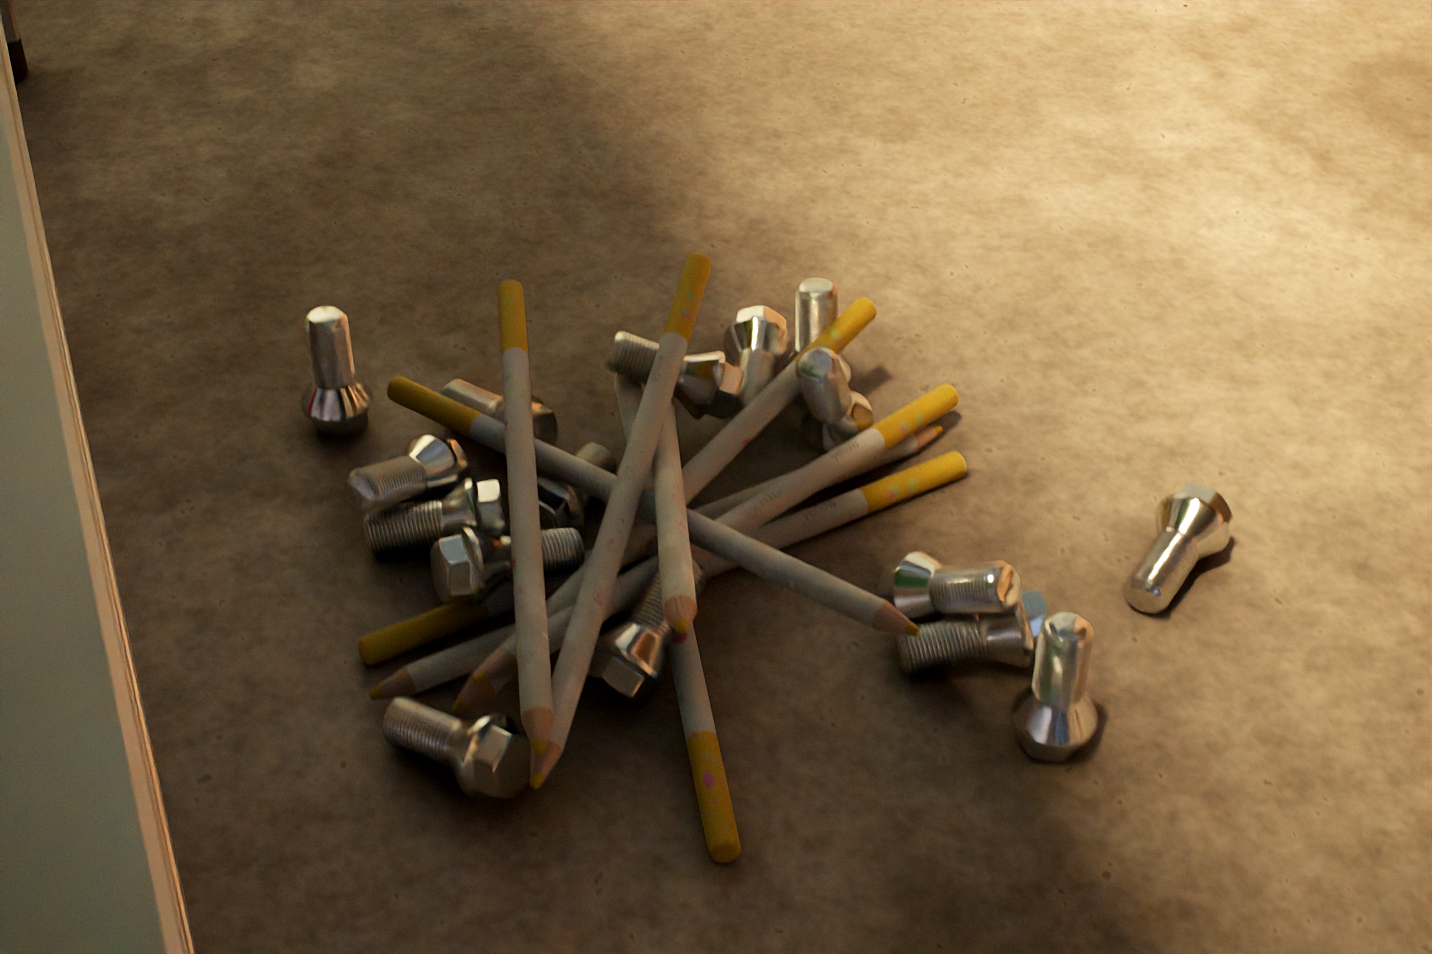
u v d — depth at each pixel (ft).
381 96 2.685
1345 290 2.305
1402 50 2.770
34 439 0.895
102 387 2.177
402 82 2.715
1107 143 2.571
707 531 1.815
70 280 2.343
